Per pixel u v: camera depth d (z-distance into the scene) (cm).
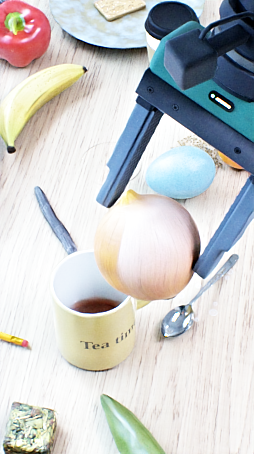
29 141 128.8
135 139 74.7
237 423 102.6
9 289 114.0
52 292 101.6
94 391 105.3
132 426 99.1
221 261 115.9
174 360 107.6
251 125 68.3
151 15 126.9
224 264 115.3
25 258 116.8
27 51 133.6
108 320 100.5
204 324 110.4
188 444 101.3
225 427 102.4
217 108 69.0
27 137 129.3
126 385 105.7
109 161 76.6
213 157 126.1
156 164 119.3
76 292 108.9
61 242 117.5
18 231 119.4
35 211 121.3
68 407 104.2
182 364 107.2
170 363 107.3
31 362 107.8
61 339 105.2
